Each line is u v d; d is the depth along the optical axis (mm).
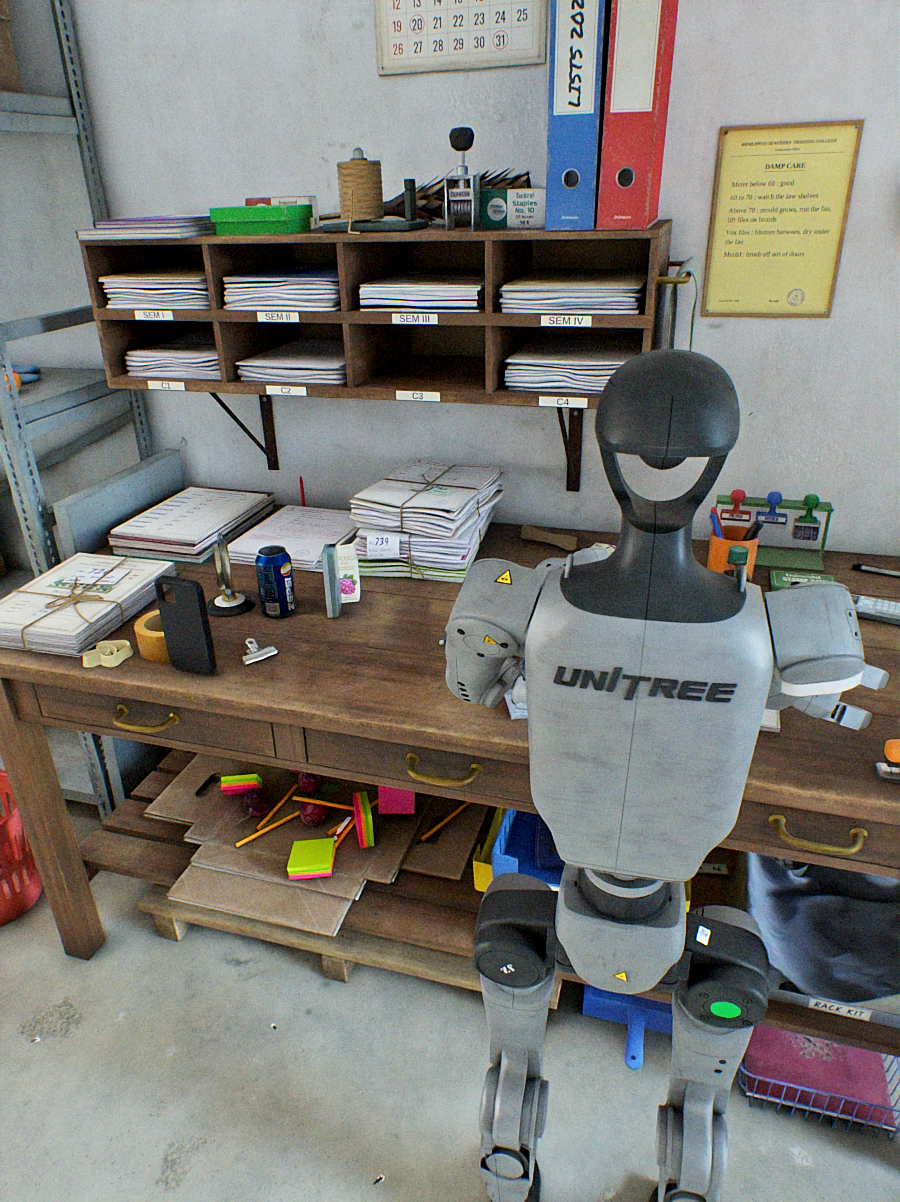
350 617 1482
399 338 1696
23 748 1516
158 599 1285
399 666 1326
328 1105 1470
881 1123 1361
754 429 1642
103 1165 1390
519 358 1423
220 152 1716
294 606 1493
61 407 1768
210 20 1611
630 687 698
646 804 757
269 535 1782
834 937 1484
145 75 1693
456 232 1344
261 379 1581
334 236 1392
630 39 1151
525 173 1509
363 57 1560
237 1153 1401
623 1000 1574
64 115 1689
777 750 1105
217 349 1549
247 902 1595
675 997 980
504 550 1730
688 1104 1039
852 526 1668
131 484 1872
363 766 1298
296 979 1706
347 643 1398
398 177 1634
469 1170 1366
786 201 1457
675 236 1536
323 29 1559
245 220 1452
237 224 1464
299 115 1639
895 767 1040
